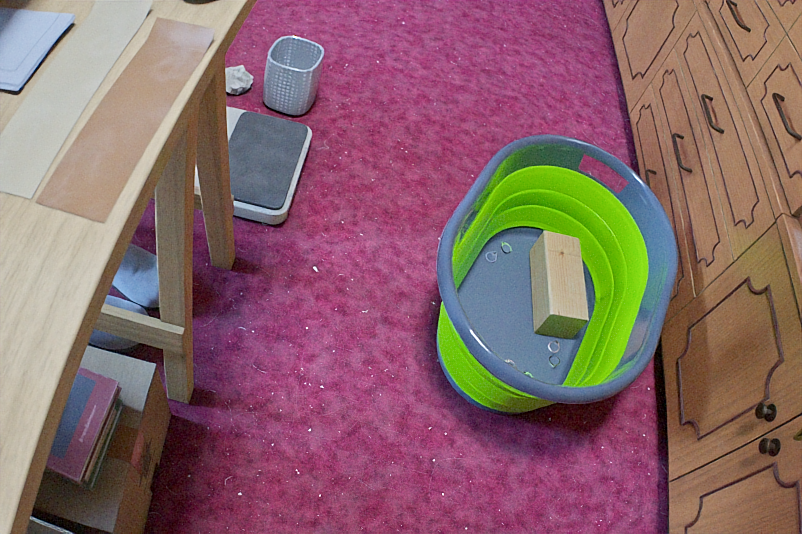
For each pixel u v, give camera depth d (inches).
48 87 14.04
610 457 45.21
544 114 65.60
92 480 27.30
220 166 33.00
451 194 55.84
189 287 32.48
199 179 34.66
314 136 55.90
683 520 38.19
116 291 43.28
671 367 46.04
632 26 67.82
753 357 36.00
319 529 37.81
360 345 45.76
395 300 48.53
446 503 40.66
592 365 43.87
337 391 43.40
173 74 15.18
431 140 59.04
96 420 27.06
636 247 48.05
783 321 33.74
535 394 35.43
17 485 9.12
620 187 62.22
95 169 13.04
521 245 54.38
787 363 32.39
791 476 29.07
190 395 40.23
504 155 44.88
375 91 61.12
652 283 44.23
